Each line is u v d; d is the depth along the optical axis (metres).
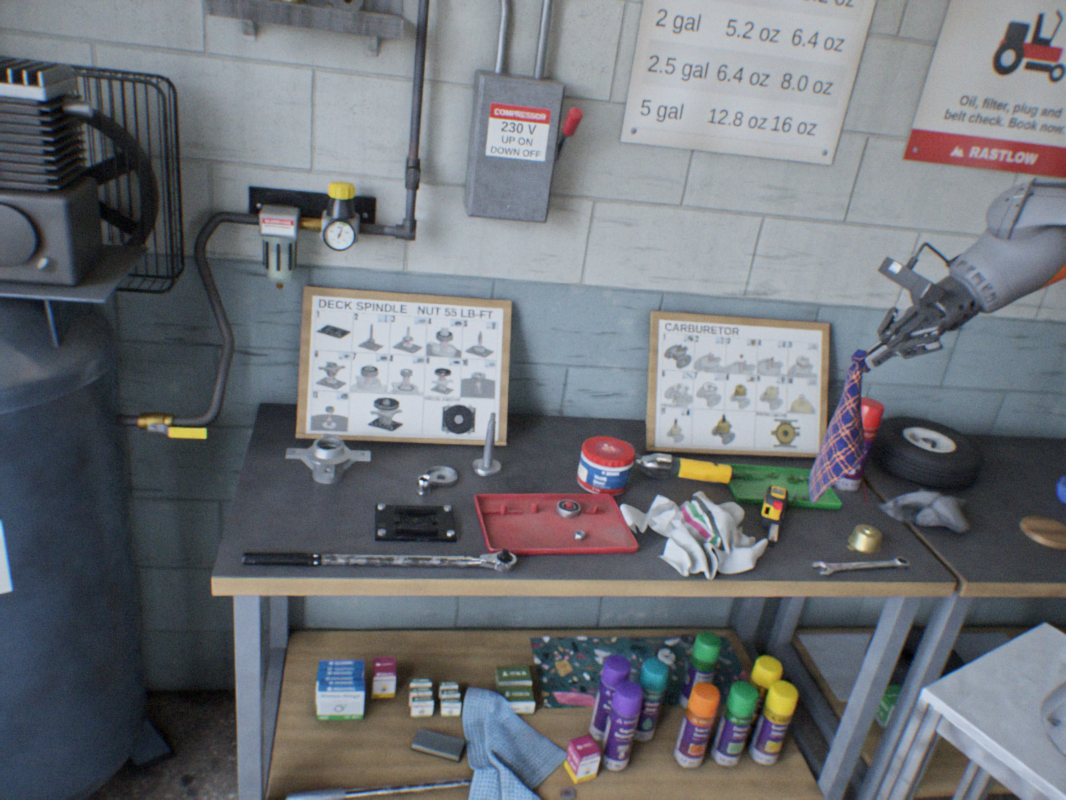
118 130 1.572
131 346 1.891
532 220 1.801
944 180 2.024
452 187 1.849
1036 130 1.999
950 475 2.009
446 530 1.612
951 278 1.300
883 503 1.945
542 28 1.701
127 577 1.737
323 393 1.873
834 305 2.125
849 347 2.185
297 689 2.084
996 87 1.938
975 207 2.068
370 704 2.071
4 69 1.284
